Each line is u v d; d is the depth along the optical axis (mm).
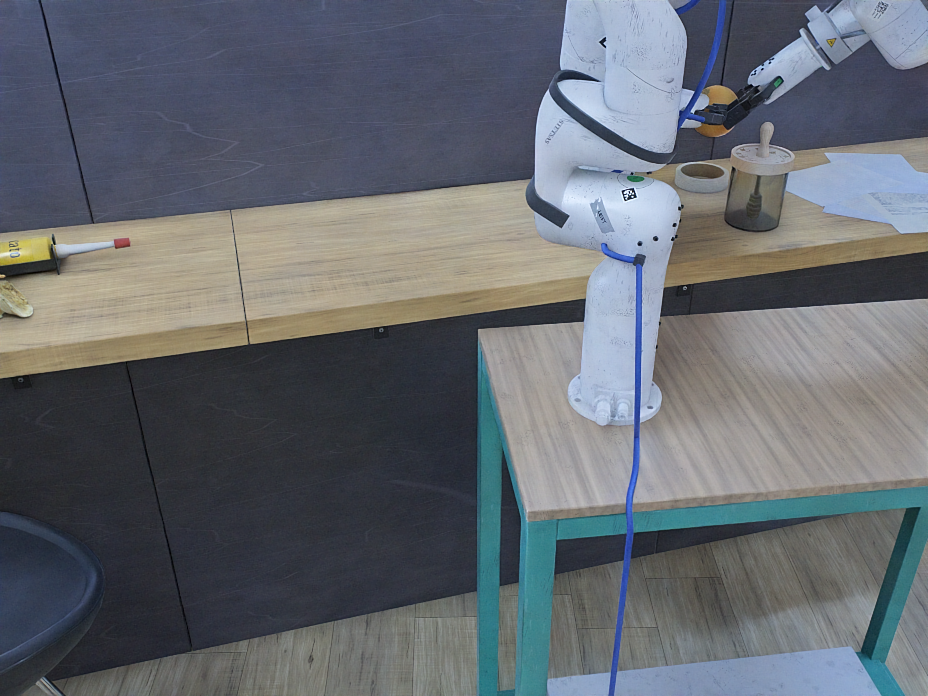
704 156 1810
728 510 1098
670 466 1125
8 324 1264
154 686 2026
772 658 1782
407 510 2068
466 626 2167
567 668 2066
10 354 1208
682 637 2141
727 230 1531
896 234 1517
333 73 1535
